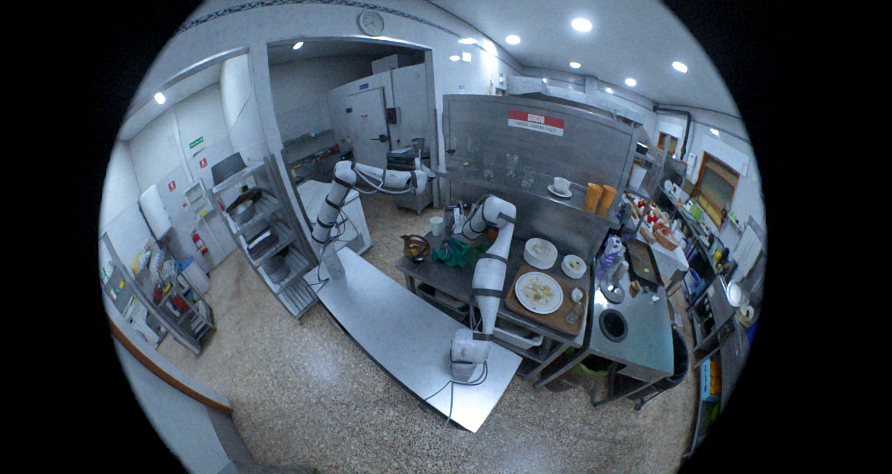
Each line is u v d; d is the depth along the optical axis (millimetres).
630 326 721
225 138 2033
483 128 1047
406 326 898
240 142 1555
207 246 2299
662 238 1129
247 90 785
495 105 924
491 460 859
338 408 1193
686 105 1271
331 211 795
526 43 2653
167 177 1193
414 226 3037
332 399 1248
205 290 1998
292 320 1830
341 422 1101
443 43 1899
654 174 2747
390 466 852
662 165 812
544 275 1027
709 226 1233
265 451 691
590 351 714
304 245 1614
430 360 768
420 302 999
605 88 3800
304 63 2582
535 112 830
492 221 626
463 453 932
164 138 858
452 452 946
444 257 1172
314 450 858
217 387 990
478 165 1178
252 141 1183
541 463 748
